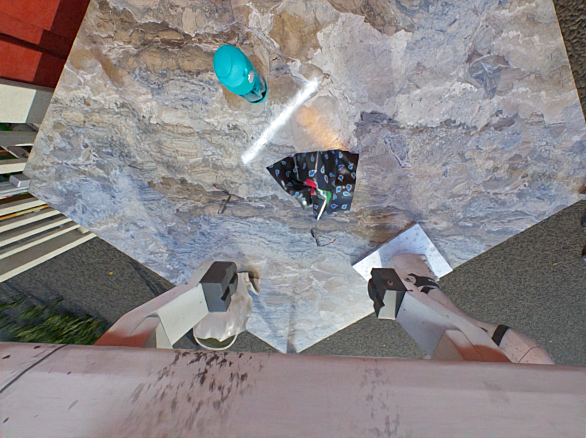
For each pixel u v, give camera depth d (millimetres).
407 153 542
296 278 754
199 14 423
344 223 643
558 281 1704
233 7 417
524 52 441
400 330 2038
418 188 586
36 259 1112
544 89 471
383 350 2198
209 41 443
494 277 1698
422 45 439
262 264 726
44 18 439
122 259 1691
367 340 2124
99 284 1829
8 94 472
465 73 460
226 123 517
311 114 504
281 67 462
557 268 1641
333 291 780
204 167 570
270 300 810
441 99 484
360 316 843
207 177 583
